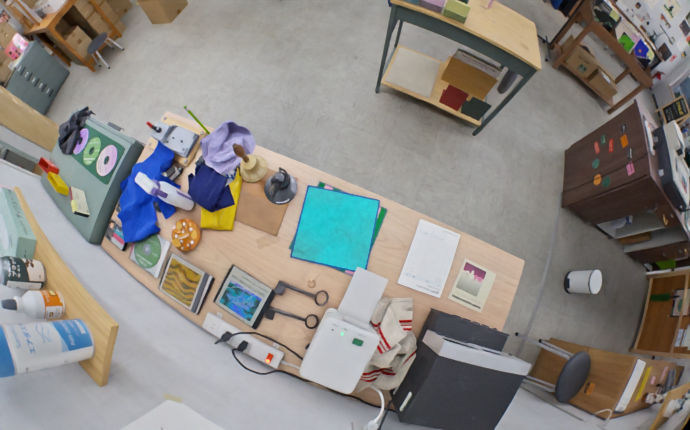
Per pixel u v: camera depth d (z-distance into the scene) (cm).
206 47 195.7
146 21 219.9
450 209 153.1
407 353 55.9
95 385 21.5
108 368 23.9
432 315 58.2
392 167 161.0
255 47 191.2
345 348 49.8
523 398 82.9
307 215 69.1
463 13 86.6
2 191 25.8
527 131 164.3
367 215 68.5
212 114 176.6
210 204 67.2
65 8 122.5
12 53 118.7
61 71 198.3
